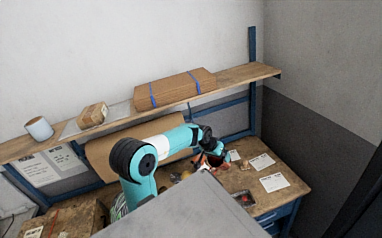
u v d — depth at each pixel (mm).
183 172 1134
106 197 1185
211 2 861
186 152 1029
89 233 798
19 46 723
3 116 851
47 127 769
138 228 184
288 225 1230
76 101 931
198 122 1234
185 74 904
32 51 751
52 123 953
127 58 894
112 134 919
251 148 1285
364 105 605
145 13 810
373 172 640
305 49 783
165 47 918
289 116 1053
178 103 799
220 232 164
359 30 535
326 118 796
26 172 1034
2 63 732
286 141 1161
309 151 975
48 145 726
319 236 1094
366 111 604
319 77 762
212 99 1167
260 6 933
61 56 800
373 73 540
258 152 1238
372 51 520
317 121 854
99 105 826
